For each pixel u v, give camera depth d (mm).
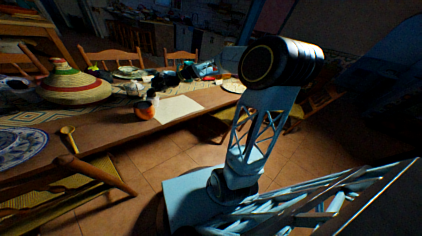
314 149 1678
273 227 157
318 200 193
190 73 623
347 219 115
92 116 616
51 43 2568
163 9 4653
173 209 457
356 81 4199
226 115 1266
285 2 5939
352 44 2295
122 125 604
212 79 1212
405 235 111
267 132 1789
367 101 3100
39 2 3061
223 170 428
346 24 2231
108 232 766
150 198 937
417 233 114
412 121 2266
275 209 247
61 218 778
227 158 391
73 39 3578
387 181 161
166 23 3242
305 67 214
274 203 346
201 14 3952
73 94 568
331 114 2619
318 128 2105
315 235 110
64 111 608
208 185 542
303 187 381
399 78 3232
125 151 1195
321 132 2026
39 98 623
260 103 250
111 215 828
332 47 2473
